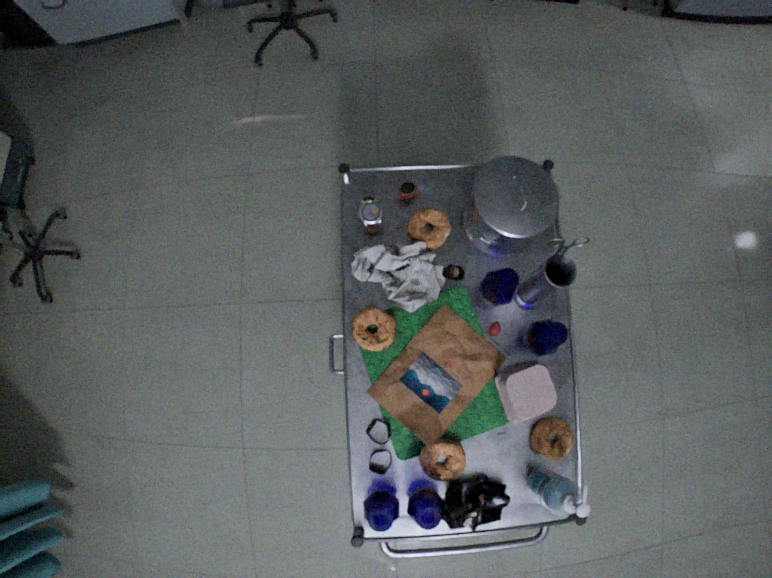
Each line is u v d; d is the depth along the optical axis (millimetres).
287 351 1693
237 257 1769
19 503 1136
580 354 1689
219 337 1703
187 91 1948
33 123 1945
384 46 1986
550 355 836
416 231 858
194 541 1530
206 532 1541
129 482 1573
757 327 1705
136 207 1820
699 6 1921
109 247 1783
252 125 1897
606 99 1935
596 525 1546
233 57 1986
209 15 2064
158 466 1593
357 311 853
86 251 1780
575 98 1931
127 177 1854
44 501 1248
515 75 1953
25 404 1629
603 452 1609
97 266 1765
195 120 1909
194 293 1739
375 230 861
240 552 1527
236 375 1673
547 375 758
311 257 1768
